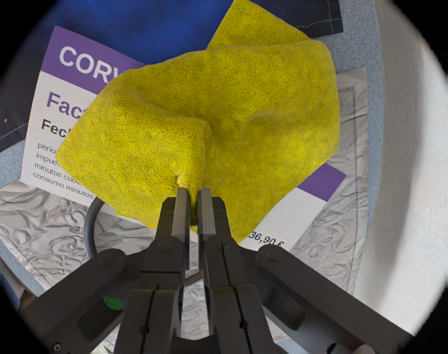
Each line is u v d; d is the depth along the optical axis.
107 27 0.100
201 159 0.106
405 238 0.235
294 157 0.141
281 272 0.068
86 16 0.095
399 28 0.153
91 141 0.105
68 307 0.051
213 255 0.073
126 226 0.152
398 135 0.205
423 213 0.198
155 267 0.067
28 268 0.157
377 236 0.293
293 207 0.164
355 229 0.188
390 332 0.051
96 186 0.118
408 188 0.212
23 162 0.120
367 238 0.321
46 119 0.112
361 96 0.135
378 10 0.166
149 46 0.107
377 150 0.156
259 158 0.140
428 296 0.205
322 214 0.174
